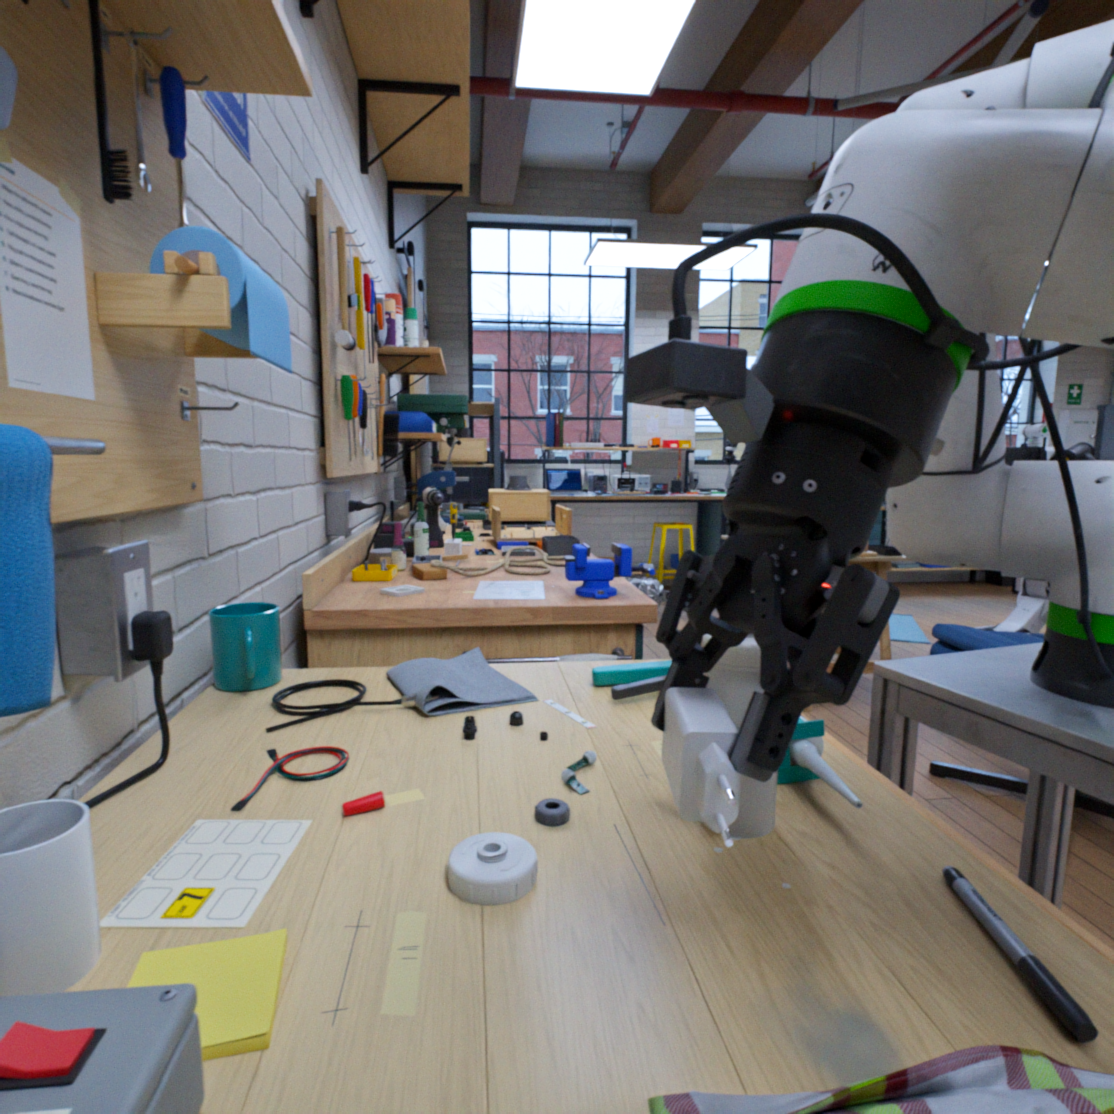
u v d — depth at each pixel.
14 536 0.383
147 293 0.612
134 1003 0.280
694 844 0.511
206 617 0.906
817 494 0.328
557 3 2.400
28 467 0.392
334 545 1.770
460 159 2.812
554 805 0.557
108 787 0.594
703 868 0.481
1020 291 0.333
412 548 2.008
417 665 0.873
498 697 0.807
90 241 0.601
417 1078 0.316
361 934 0.412
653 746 0.686
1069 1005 0.343
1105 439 6.768
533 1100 0.306
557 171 5.970
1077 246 0.310
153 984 0.361
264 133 1.189
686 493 6.087
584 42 2.624
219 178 0.970
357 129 2.211
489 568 1.742
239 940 0.395
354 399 1.713
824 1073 0.320
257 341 0.671
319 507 1.597
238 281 0.638
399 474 3.443
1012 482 0.765
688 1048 0.333
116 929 0.415
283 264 1.304
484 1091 0.310
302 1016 0.351
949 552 0.815
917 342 0.324
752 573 0.345
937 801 2.425
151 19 0.660
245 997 0.353
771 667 0.318
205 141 0.919
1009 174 0.317
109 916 0.425
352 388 1.640
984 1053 0.297
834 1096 0.268
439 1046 0.333
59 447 0.449
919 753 2.823
